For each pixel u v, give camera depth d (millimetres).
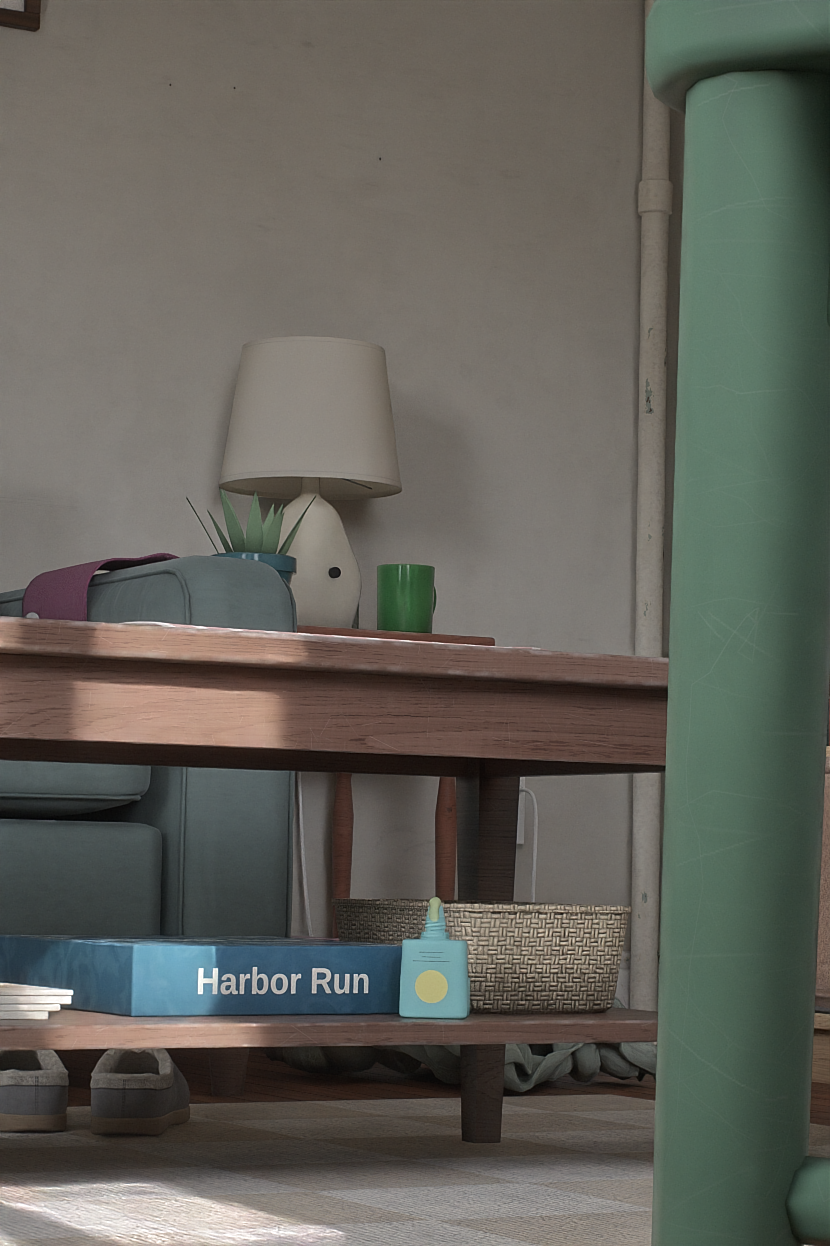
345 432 4080
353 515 4419
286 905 3348
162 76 4310
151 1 4309
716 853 599
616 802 4615
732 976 596
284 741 2204
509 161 4591
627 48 4712
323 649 2186
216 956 2301
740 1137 594
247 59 4379
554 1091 3523
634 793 4562
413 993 2327
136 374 4260
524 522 4564
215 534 4306
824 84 611
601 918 2461
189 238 4315
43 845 3209
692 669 607
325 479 4310
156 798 3316
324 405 4079
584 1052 3524
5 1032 2112
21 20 4188
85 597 3497
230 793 3300
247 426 4109
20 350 4176
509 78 4600
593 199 4663
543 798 4550
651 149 4632
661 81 626
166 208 4300
